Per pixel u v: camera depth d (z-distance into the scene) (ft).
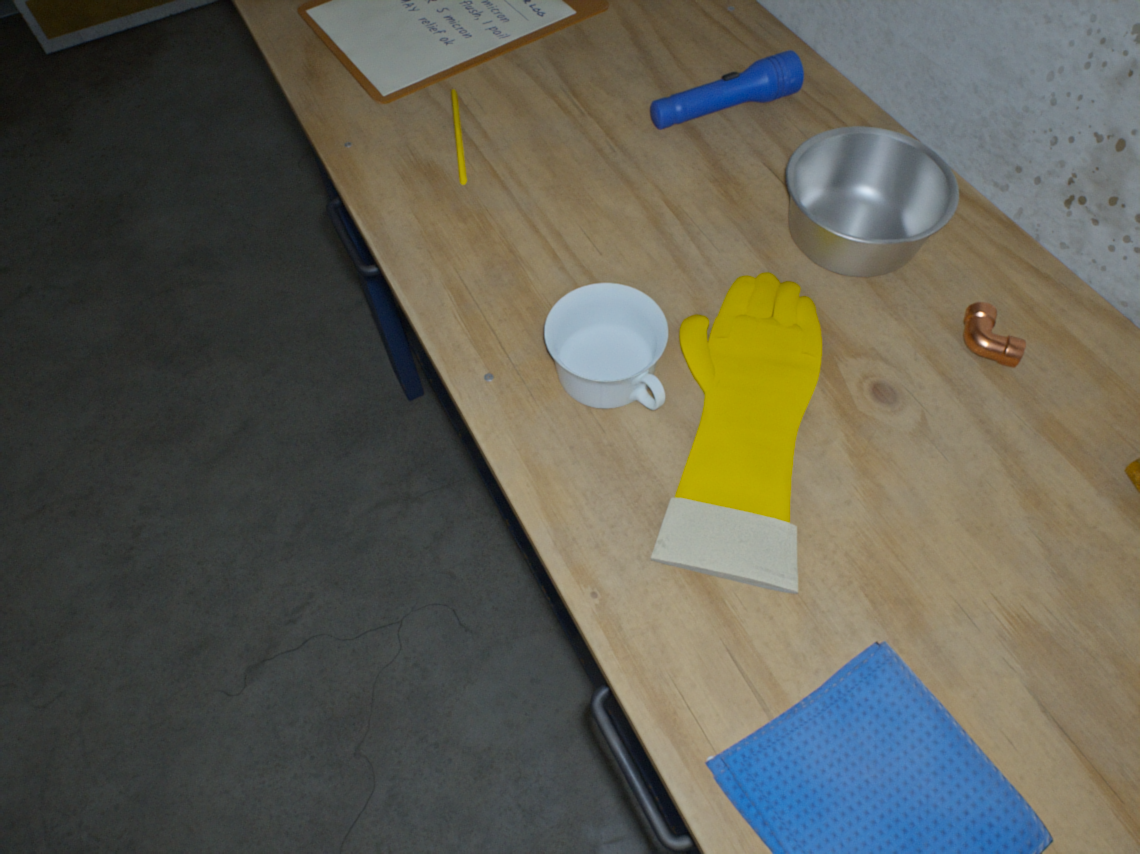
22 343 6.057
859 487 2.073
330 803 4.353
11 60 7.907
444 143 2.805
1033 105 2.338
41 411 5.731
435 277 2.481
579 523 2.036
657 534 2.016
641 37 3.102
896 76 2.749
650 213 2.605
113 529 5.234
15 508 5.330
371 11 3.205
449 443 5.520
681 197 2.641
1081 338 2.306
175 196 6.858
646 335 2.259
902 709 1.735
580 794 4.349
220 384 5.821
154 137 7.264
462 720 4.563
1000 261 2.465
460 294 2.443
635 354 2.288
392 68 3.010
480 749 4.479
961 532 2.002
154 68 7.797
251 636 4.843
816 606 1.911
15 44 8.044
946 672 1.824
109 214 6.760
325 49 3.103
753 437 2.116
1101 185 2.255
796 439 2.151
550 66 3.019
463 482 5.360
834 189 2.607
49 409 5.738
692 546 1.962
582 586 1.949
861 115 2.835
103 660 4.787
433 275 2.485
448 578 5.009
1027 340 2.307
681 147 2.768
